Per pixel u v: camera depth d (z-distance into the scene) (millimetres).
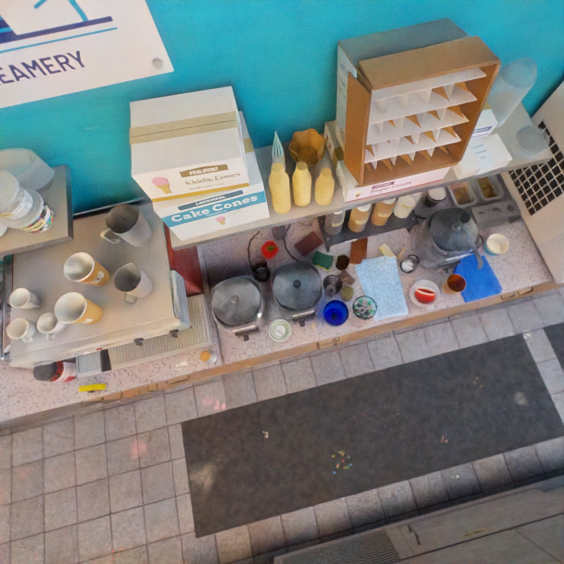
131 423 2165
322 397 2182
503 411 2129
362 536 1838
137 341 1054
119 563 1936
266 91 943
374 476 2037
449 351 2253
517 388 2169
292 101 1000
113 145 988
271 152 1145
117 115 896
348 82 783
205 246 1545
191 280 1260
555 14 942
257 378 2231
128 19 669
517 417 2117
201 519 1990
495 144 1083
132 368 1385
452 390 2175
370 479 2032
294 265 1278
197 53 793
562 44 1054
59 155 973
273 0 726
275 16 758
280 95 968
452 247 1284
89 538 1977
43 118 851
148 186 803
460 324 2306
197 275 1370
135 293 993
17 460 2115
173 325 1035
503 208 1463
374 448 2084
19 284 1081
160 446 2120
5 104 767
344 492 2015
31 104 809
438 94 805
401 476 2034
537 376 2189
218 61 825
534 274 1464
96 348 1053
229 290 1251
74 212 1235
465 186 1552
